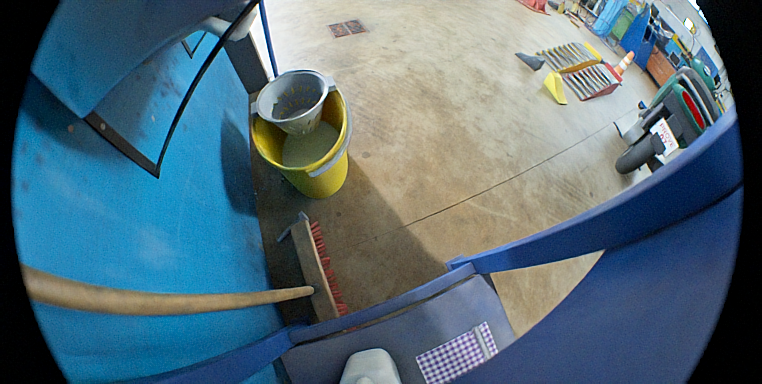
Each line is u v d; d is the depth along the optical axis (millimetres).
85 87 54
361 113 905
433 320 432
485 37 1277
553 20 1863
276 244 676
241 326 359
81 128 92
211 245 384
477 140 863
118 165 169
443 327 424
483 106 951
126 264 147
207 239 377
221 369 176
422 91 972
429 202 747
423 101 944
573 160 847
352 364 323
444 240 693
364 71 1028
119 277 127
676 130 306
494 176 794
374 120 890
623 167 690
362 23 1274
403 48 1131
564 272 628
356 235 697
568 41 1575
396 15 1346
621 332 51
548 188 778
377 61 1067
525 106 977
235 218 543
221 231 447
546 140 887
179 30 91
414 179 782
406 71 1034
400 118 897
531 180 791
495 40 1274
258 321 436
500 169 808
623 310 64
